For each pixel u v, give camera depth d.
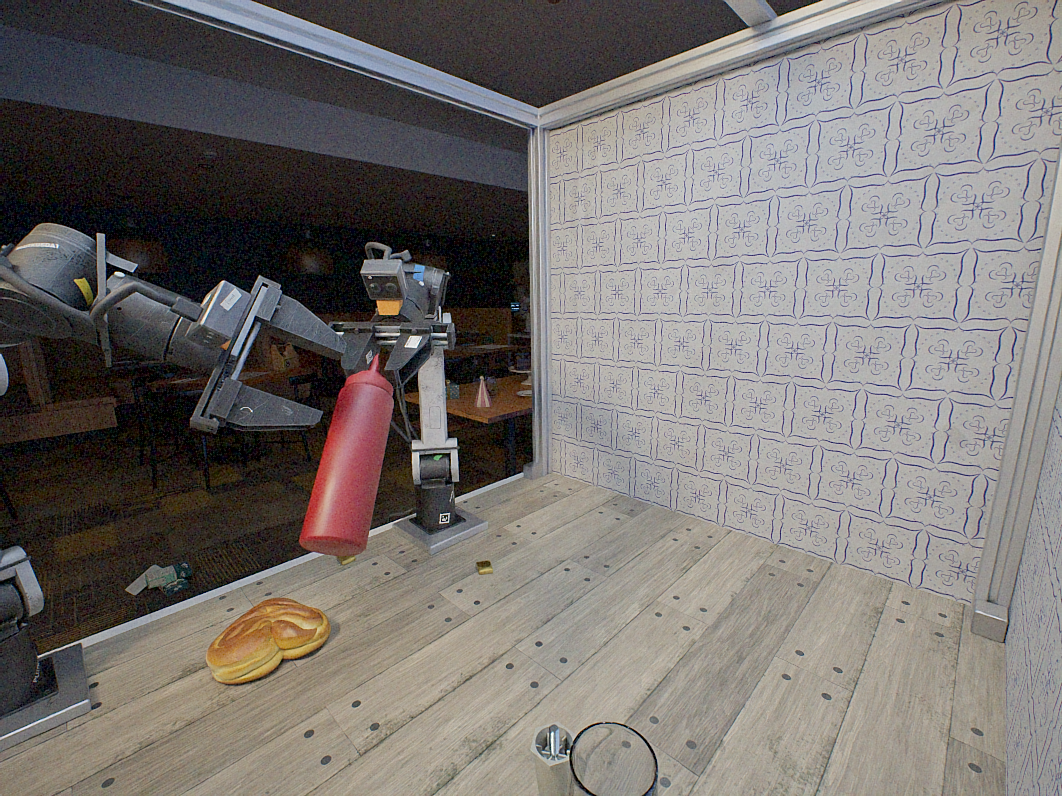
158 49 3.041
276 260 7.489
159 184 4.890
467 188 5.445
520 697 0.582
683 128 0.922
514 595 0.784
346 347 0.524
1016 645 0.558
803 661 0.628
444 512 0.971
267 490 3.459
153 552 2.611
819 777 0.475
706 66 0.836
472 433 4.830
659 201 0.981
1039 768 0.356
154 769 0.493
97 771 0.491
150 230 6.353
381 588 0.809
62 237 0.358
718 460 0.983
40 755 0.508
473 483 3.529
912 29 0.668
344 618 0.733
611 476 1.186
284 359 4.277
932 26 0.653
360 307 8.551
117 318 0.365
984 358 0.673
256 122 3.655
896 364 0.747
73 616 2.072
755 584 0.800
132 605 2.148
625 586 0.803
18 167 4.116
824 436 0.837
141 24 2.757
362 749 0.516
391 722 0.550
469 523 1.001
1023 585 0.592
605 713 0.557
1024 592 0.575
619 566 0.863
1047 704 0.372
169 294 0.391
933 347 0.712
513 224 8.228
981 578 0.684
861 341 0.775
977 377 0.682
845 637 0.670
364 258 8.477
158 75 3.210
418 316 0.585
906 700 0.562
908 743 0.507
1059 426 0.550
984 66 0.624
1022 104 0.606
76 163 4.069
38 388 4.430
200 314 0.360
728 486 0.977
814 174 0.783
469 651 0.661
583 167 1.097
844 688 0.583
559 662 0.638
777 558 0.877
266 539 2.743
